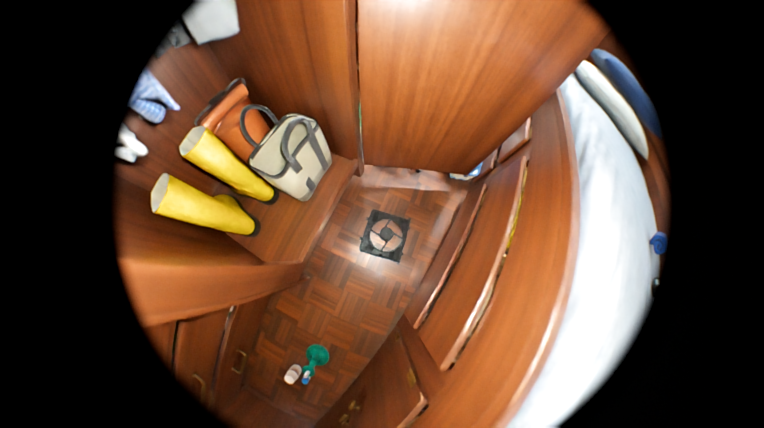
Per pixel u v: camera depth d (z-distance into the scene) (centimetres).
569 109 31.8
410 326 46.8
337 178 61.6
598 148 20.7
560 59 17.6
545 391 8.4
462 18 16.9
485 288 27.6
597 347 7.4
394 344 43.1
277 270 33.7
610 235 13.5
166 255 15.0
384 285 62.9
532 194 31.9
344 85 32.7
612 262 11.5
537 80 23.7
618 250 11.6
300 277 53.7
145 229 13.7
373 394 29.3
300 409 37.5
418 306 48.0
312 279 60.1
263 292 29.7
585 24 9.2
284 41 24.2
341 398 41.8
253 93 44.0
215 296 16.0
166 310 7.6
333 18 18.9
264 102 47.5
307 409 38.1
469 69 25.6
